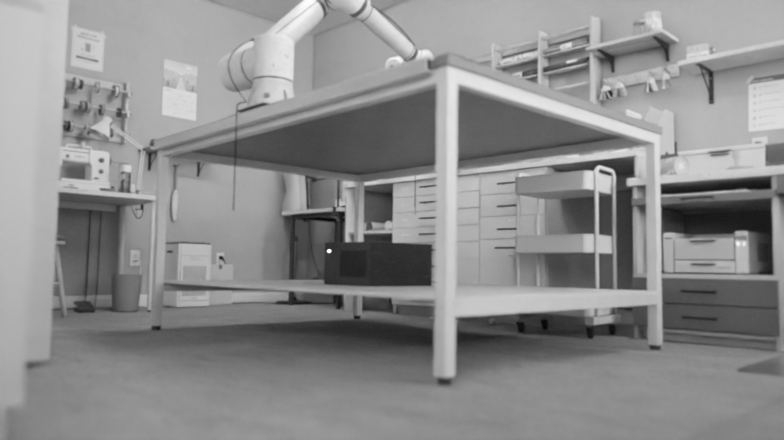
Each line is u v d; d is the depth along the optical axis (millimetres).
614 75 3979
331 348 2497
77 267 4502
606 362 2228
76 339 2665
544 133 2689
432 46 5039
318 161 3493
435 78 1837
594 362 2223
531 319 3653
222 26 5394
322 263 5736
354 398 1555
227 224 5350
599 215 3989
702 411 1468
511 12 4542
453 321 1776
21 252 1099
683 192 3286
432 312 4160
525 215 3656
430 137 2806
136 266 4796
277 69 2543
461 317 3996
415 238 4224
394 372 1949
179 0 5129
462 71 1848
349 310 4682
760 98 3405
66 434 1191
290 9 5481
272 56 2542
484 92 1926
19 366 1090
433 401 1534
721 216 3501
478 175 3902
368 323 3627
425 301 4130
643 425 1326
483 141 2877
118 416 1336
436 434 1230
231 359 2167
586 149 2872
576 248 3013
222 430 1236
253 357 2221
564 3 4253
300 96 2245
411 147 3046
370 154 3252
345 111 2359
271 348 2470
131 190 4179
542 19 4362
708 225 3544
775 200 2654
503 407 1479
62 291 3733
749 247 2762
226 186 5358
